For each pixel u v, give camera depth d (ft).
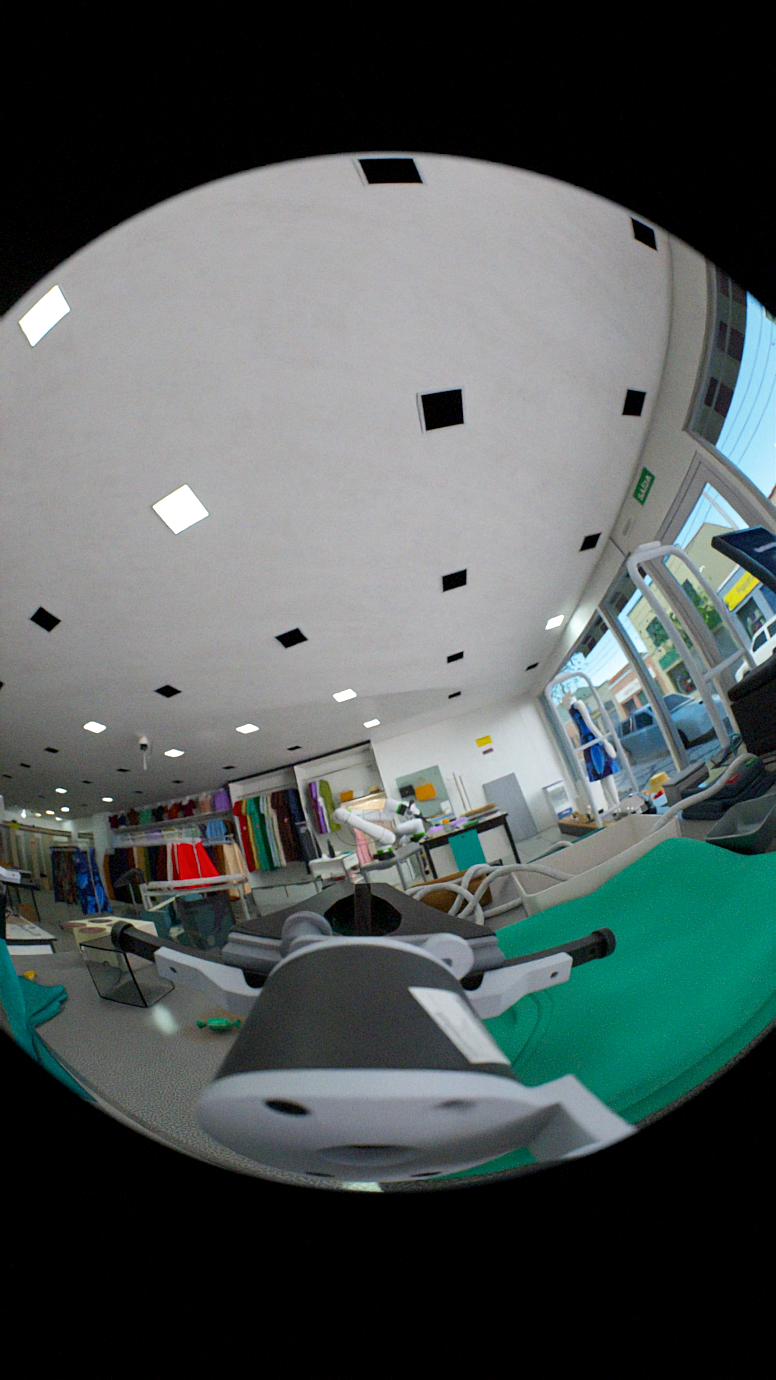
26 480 1.942
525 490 5.451
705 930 0.271
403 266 1.534
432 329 2.469
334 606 7.248
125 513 3.468
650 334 1.902
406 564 6.672
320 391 3.066
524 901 0.899
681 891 0.467
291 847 16.498
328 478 4.374
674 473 4.094
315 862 11.273
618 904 0.601
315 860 11.640
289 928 0.251
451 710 17.799
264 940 0.254
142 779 14.465
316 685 10.470
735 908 0.250
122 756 11.025
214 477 3.685
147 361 1.752
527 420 3.982
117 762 11.447
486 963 0.233
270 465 3.861
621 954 0.388
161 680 7.499
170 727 10.028
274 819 17.457
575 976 0.386
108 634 5.360
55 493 2.468
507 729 18.445
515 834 15.473
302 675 9.621
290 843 16.901
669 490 4.490
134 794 16.943
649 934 0.398
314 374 2.817
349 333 2.383
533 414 3.873
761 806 0.482
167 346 1.712
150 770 13.472
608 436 4.287
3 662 4.129
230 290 1.371
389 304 2.067
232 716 10.704
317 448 3.854
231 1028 0.455
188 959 0.197
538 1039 0.247
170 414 2.564
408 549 6.284
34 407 1.182
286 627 7.384
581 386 3.301
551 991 0.381
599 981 0.327
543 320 2.235
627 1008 0.210
